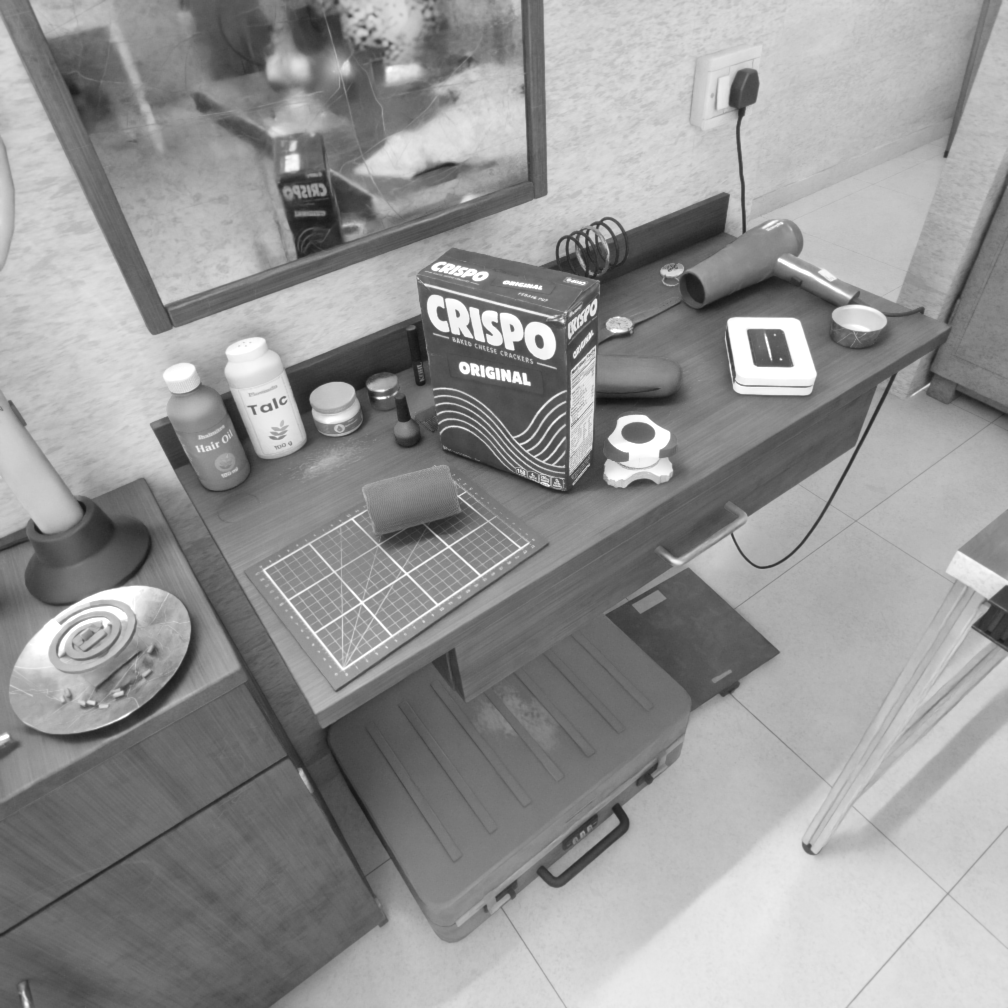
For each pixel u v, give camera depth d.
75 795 0.592
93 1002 0.775
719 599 1.586
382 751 1.201
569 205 0.957
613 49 0.864
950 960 1.102
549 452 0.711
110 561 0.689
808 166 3.030
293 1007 1.114
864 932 1.136
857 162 3.201
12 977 0.673
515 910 1.191
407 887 1.227
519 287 0.628
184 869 0.738
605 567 0.740
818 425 0.856
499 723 1.226
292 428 0.801
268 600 0.664
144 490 0.791
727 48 0.962
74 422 0.735
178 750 0.635
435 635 0.628
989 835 1.226
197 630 0.649
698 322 0.964
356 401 0.837
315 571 0.686
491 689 1.271
